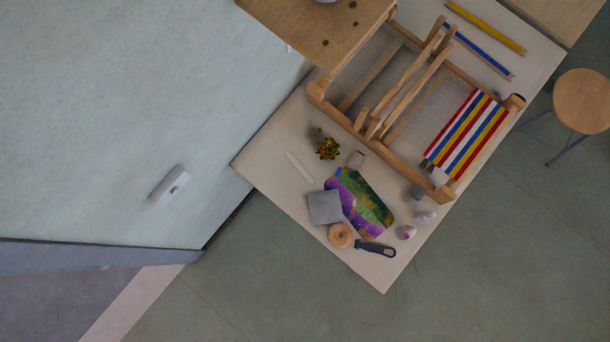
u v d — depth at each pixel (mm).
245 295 2172
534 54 1606
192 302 2166
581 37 2430
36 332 2141
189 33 770
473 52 1603
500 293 2166
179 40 759
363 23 794
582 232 2221
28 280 2190
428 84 1546
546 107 2351
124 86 717
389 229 1486
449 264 2195
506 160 2296
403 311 2153
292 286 2179
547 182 2272
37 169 672
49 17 501
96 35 584
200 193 1497
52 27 514
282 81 1408
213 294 2173
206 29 808
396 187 1514
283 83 1431
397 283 2179
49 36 519
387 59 1563
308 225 1490
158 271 2196
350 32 790
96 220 967
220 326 2144
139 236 1276
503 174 2281
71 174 761
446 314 2148
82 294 2176
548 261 2194
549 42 1615
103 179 869
